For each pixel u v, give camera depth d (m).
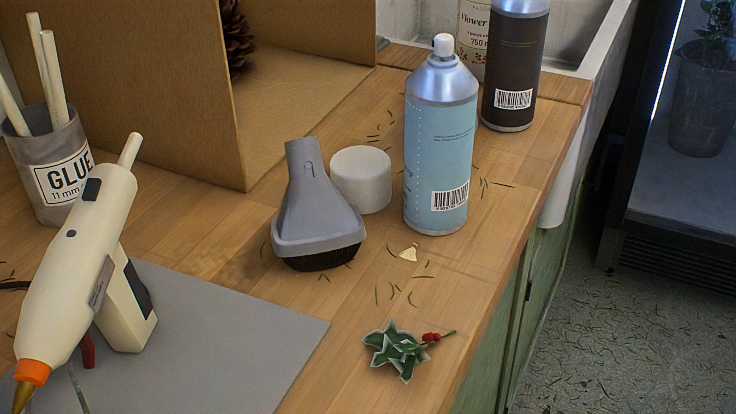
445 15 1.621
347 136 0.821
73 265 0.446
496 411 1.215
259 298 0.607
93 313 0.452
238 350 0.556
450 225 0.663
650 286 1.861
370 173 0.679
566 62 1.546
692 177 1.858
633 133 1.547
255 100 0.887
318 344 0.563
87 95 0.759
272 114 0.857
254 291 0.614
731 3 1.736
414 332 0.571
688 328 1.737
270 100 0.886
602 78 1.069
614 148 2.308
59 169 0.650
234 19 0.888
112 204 0.487
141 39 0.668
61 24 0.710
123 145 0.782
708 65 1.932
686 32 1.943
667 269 1.773
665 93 2.072
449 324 0.578
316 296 0.607
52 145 0.635
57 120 0.674
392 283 0.619
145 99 0.718
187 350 0.557
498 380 1.148
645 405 1.555
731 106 1.808
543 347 1.699
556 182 1.059
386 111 0.867
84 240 0.459
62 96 0.626
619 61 1.325
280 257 0.650
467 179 0.645
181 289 0.614
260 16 0.998
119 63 0.703
